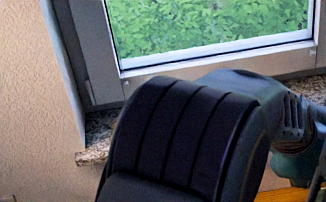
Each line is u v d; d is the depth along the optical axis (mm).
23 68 1167
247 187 401
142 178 398
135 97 417
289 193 1495
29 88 1203
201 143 388
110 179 406
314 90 1401
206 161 383
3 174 1362
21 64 1160
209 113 398
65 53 1293
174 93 417
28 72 1175
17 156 1328
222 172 381
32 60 1157
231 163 383
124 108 419
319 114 1003
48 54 1152
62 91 1218
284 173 981
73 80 1346
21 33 1112
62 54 1247
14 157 1330
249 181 401
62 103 1239
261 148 412
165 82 432
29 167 1357
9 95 1209
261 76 552
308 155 969
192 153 387
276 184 1503
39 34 1118
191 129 393
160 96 415
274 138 569
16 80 1185
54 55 1155
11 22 1094
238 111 398
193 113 400
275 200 1483
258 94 498
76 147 1331
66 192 1430
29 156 1333
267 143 431
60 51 1227
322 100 1369
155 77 439
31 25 1103
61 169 1374
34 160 1343
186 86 428
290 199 1479
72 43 1300
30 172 1368
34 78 1187
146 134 401
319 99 1373
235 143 395
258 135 407
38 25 1105
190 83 437
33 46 1135
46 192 1421
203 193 385
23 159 1337
